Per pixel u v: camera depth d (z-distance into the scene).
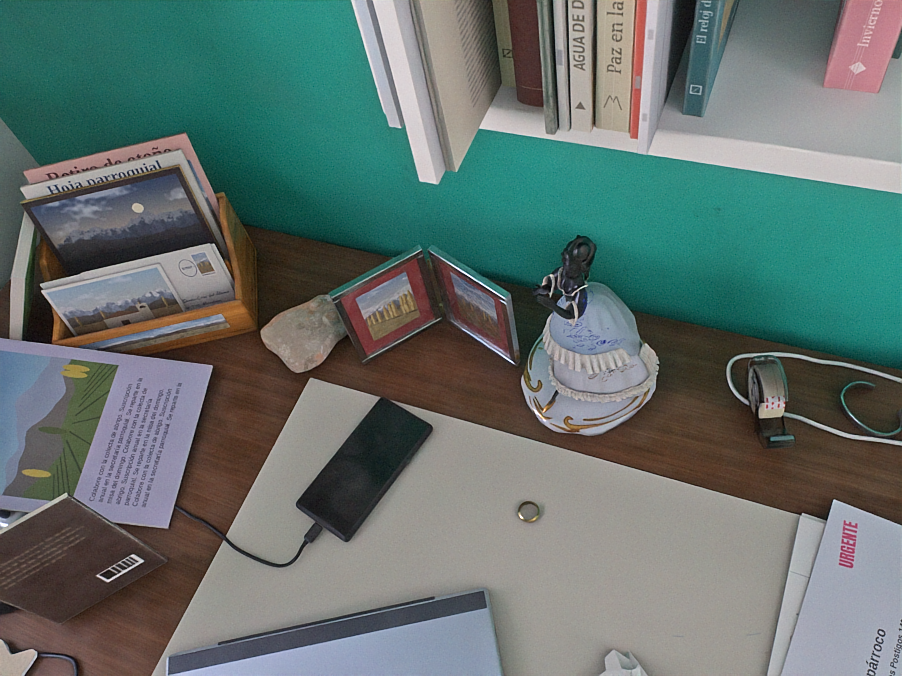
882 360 0.864
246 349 0.973
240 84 0.884
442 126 0.397
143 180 0.922
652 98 0.379
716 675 0.687
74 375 0.923
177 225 0.967
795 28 0.444
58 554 0.724
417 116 0.380
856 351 0.868
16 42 0.982
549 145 0.781
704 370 0.859
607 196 0.811
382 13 0.335
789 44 0.438
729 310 0.892
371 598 0.772
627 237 0.853
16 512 0.844
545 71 0.392
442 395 0.893
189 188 0.936
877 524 0.729
